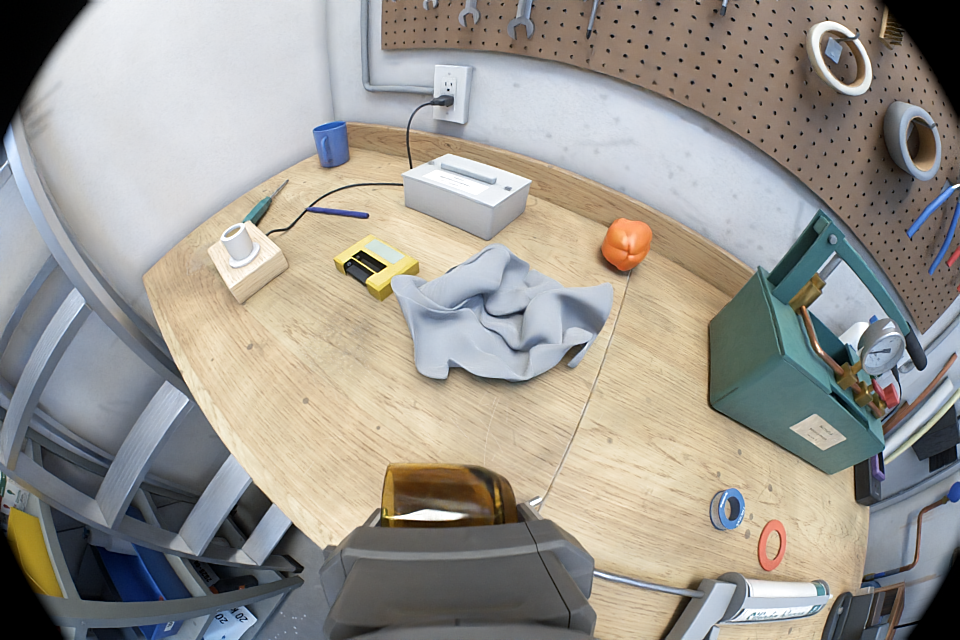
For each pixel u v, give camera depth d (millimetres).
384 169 541
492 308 322
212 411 225
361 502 209
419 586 73
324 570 84
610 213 462
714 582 146
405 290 285
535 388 290
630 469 247
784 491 222
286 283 336
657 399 294
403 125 538
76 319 123
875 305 215
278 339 287
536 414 274
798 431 222
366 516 203
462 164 440
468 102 438
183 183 335
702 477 241
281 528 619
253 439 220
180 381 320
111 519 150
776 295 232
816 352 181
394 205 455
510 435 260
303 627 575
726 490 218
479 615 54
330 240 391
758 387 226
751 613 110
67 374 163
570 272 397
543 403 281
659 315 371
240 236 279
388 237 403
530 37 273
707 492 231
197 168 348
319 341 293
